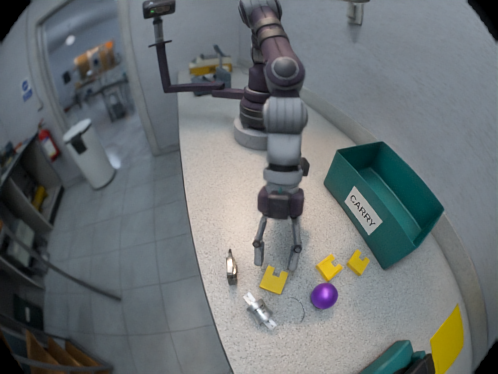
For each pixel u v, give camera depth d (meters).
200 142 0.518
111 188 1.526
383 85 0.369
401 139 0.377
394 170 0.376
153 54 1.097
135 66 1.091
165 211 1.375
